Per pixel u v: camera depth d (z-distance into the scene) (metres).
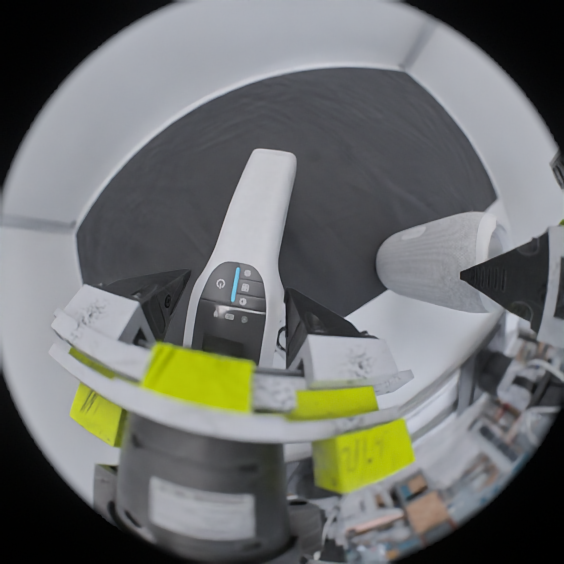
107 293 0.052
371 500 0.522
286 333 0.109
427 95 0.202
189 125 0.222
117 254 0.239
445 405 0.258
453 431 1.146
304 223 0.233
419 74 0.175
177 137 0.224
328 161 0.228
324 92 0.215
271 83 0.214
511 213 0.202
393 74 0.200
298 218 0.232
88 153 0.132
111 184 0.229
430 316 0.243
